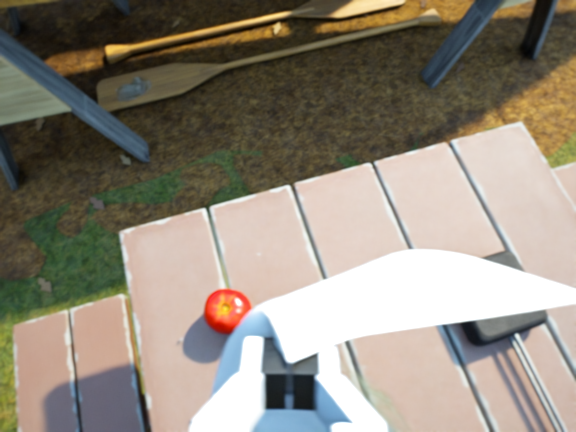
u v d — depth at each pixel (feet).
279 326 0.476
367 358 1.963
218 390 0.728
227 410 0.392
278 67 5.799
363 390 1.974
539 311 1.917
